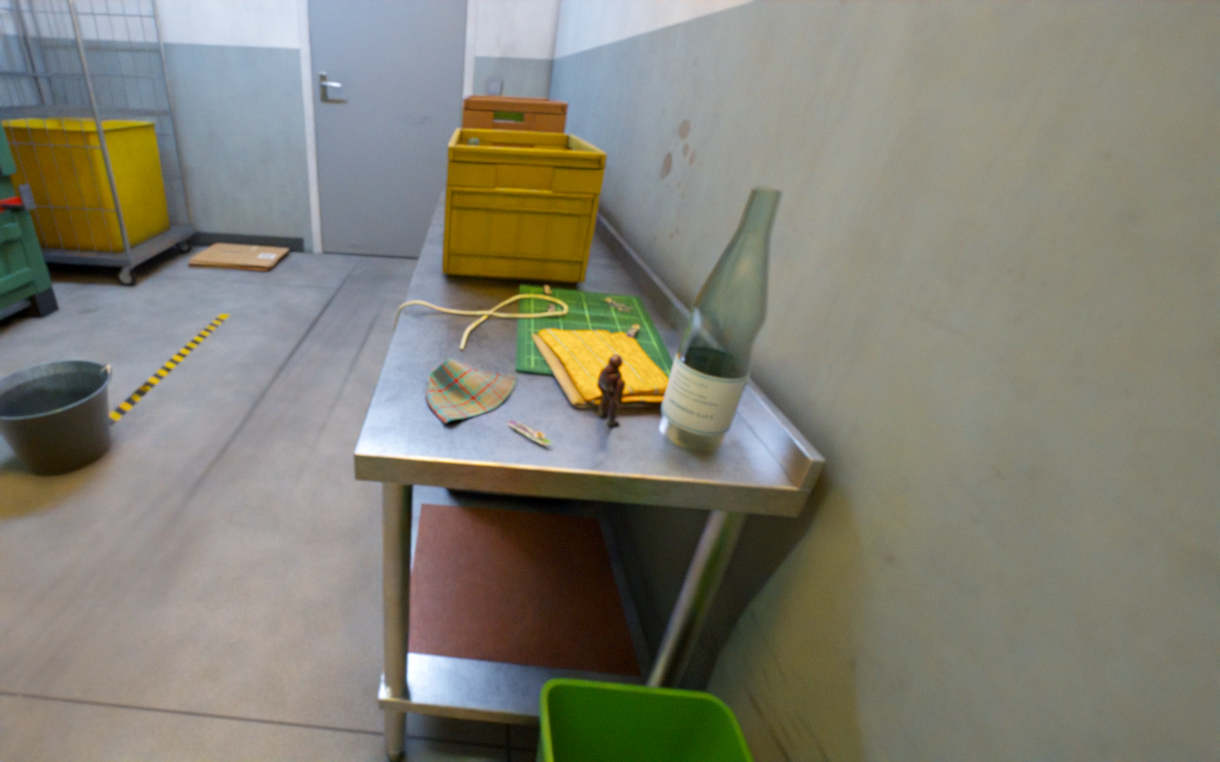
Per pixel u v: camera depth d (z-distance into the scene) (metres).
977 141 0.422
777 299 0.677
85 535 1.335
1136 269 0.317
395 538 0.670
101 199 2.694
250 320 2.524
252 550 1.314
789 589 0.614
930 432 0.446
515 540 1.120
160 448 1.651
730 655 0.729
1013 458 0.379
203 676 1.037
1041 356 0.365
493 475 0.581
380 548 1.336
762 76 0.750
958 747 0.404
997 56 0.411
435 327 0.885
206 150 3.259
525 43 2.874
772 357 0.679
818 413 0.586
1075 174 0.352
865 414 0.518
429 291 1.034
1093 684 0.324
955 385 0.427
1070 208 0.354
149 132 2.978
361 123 3.136
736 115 0.817
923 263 0.465
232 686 1.022
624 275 1.172
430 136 3.139
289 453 1.655
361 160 3.231
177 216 3.336
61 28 3.012
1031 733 0.355
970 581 0.404
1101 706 0.319
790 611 0.610
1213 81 0.289
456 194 1.024
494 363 0.781
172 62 3.049
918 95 0.482
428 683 0.849
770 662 0.640
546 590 1.012
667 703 0.661
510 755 0.937
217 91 3.101
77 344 2.238
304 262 3.331
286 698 1.007
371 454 0.582
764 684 0.649
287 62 3.004
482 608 0.972
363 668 1.064
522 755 0.938
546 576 1.041
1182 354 0.294
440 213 1.640
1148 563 0.302
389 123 3.124
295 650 1.091
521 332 0.872
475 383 0.679
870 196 0.532
